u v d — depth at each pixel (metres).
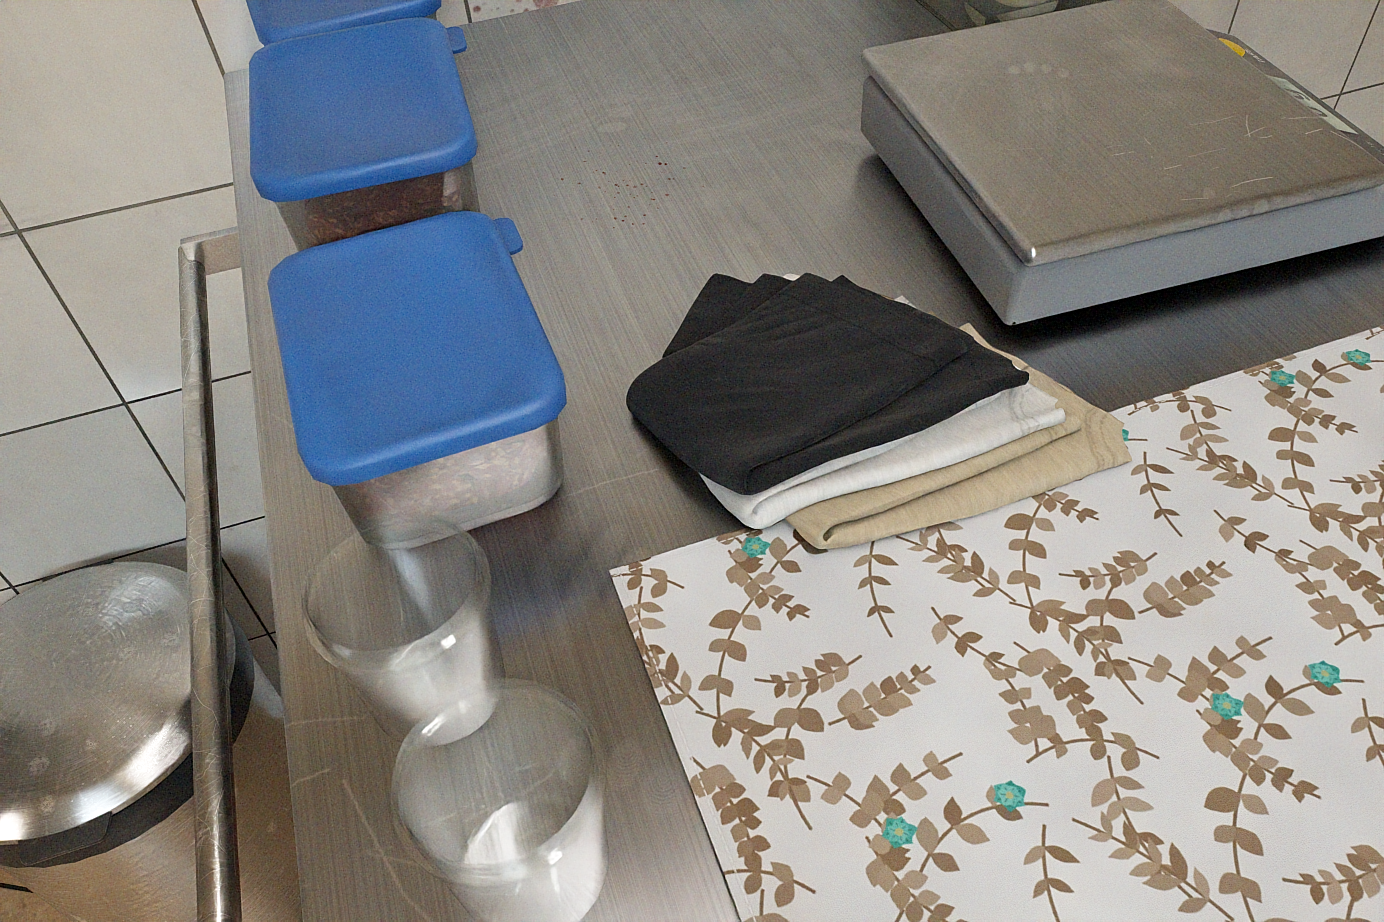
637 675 0.470
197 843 0.487
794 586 0.491
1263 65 0.717
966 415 0.544
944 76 0.666
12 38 0.798
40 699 0.992
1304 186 0.573
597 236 0.685
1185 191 0.574
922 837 0.411
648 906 0.403
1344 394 0.554
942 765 0.430
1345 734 0.430
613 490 0.541
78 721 0.977
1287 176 0.579
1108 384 0.574
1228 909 0.388
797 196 0.703
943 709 0.446
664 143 0.753
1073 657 0.459
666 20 0.876
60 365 0.994
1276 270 0.629
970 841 0.409
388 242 0.569
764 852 0.410
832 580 0.492
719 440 0.526
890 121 0.677
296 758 0.451
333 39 0.671
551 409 0.482
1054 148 0.608
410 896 0.410
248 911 1.171
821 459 0.506
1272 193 0.570
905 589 0.487
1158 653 0.459
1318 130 0.606
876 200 0.695
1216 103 0.630
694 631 0.478
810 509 0.505
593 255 0.672
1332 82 1.286
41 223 0.899
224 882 0.473
